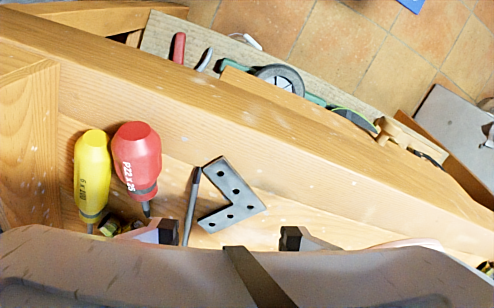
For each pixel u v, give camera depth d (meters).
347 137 0.263
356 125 0.340
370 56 0.948
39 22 0.183
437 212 0.220
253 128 0.179
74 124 0.172
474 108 0.776
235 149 0.183
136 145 0.146
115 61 0.177
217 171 0.193
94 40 0.197
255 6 0.862
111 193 0.207
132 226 0.224
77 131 0.175
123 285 0.065
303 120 0.243
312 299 0.069
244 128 0.175
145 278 0.071
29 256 0.065
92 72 0.152
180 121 0.172
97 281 0.064
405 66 0.960
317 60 0.966
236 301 0.067
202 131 0.176
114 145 0.147
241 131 0.176
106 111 0.167
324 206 0.212
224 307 0.064
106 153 0.159
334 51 0.944
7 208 0.129
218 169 0.187
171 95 0.168
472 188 0.598
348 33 0.905
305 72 0.603
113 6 0.378
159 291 0.066
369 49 0.933
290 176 0.195
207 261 0.086
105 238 0.090
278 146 0.182
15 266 0.058
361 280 0.079
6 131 0.113
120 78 0.157
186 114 0.169
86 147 0.150
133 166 0.150
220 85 0.226
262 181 0.198
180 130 0.175
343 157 0.208
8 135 0.115
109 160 0.163
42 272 0.060
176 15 0.743
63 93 0.159
